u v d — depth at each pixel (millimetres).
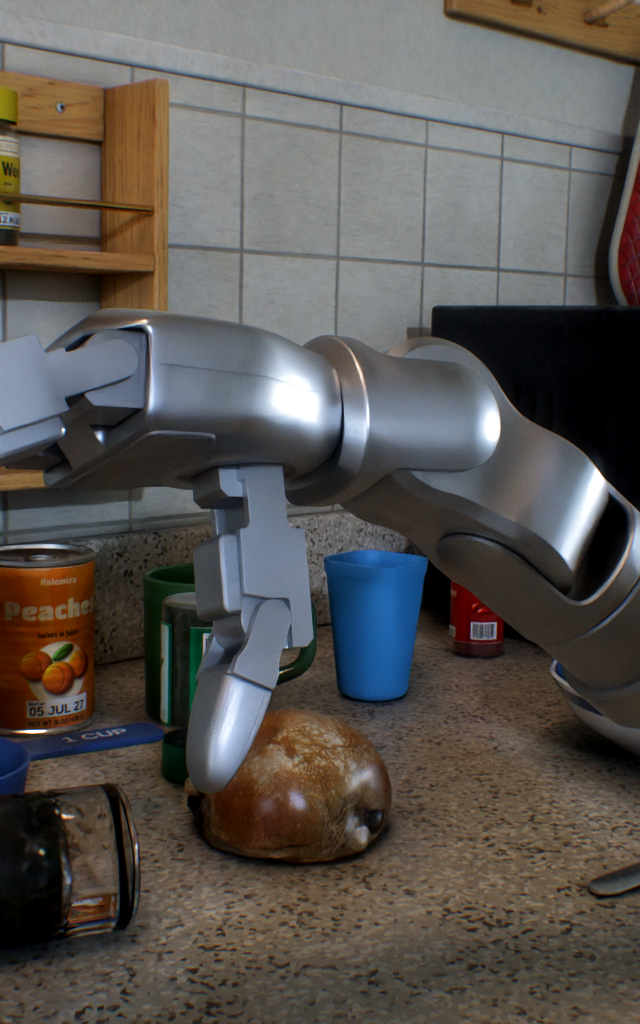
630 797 759
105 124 988
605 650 459
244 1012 510
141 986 529
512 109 1322
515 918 598
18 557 869
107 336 356
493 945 571
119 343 354
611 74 1425
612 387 1040
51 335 984
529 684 1001
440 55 1245
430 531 449
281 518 400
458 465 423
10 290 958
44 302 977
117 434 370
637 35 1423
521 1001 523
